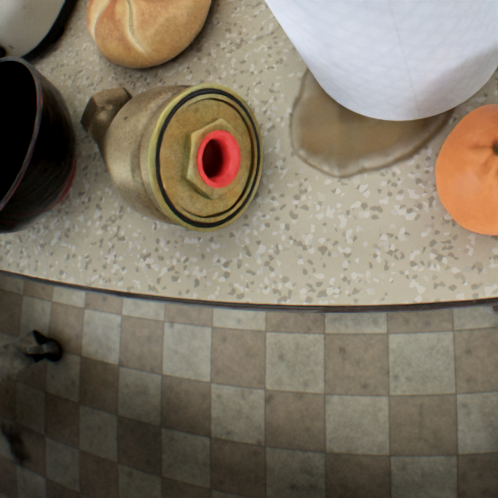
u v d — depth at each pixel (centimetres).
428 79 21.1
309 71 28.0
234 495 82.4
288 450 87.0
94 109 25.5
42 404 101.2
